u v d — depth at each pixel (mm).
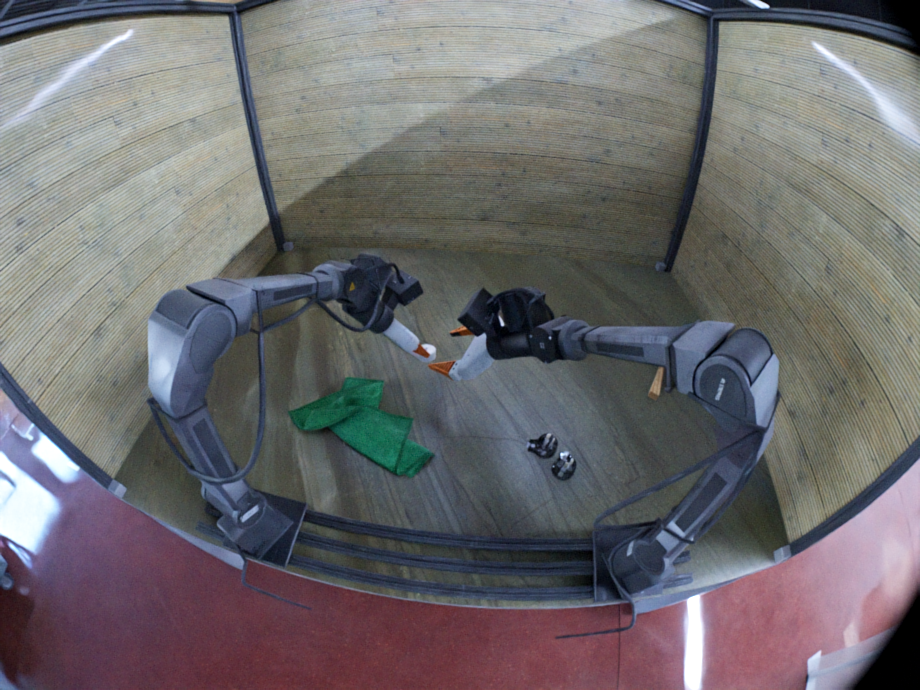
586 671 654
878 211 193
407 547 521
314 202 1221
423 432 702
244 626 856
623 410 683
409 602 946
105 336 613
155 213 728
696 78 663
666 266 1066
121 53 485
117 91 518
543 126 912
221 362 892
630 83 752
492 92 880
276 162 1139
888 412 169
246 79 925
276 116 1027
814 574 510
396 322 661
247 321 366
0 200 324
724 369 215
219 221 984
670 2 524
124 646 680
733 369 207
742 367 204
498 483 600
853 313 284
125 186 619
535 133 932
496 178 1052
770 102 430
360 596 969
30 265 413
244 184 1081
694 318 883
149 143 659
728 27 468
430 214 1178
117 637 701
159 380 316
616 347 361
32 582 740
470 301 589
